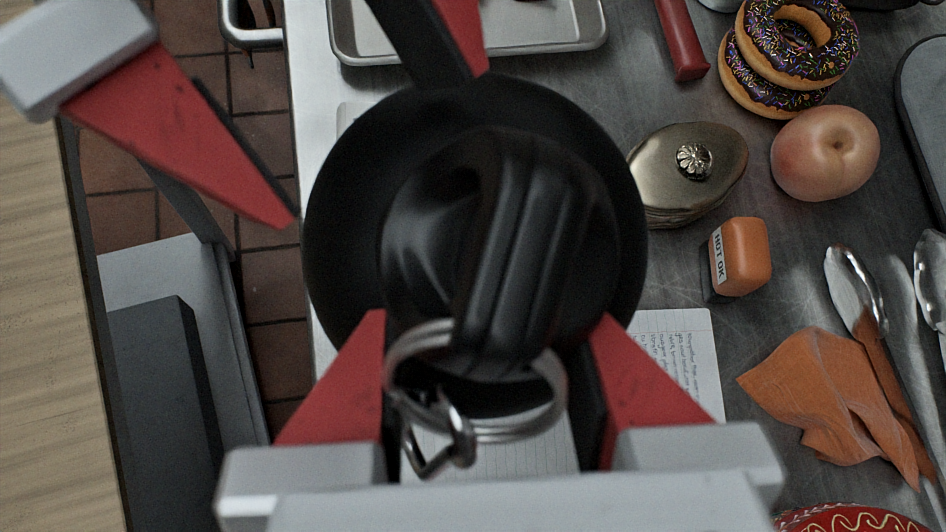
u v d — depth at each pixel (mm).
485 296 102
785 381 543
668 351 564
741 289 533
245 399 1247
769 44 579
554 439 534
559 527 86
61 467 518
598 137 174
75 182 611
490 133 112
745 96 616
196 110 119
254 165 127
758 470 108
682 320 572
